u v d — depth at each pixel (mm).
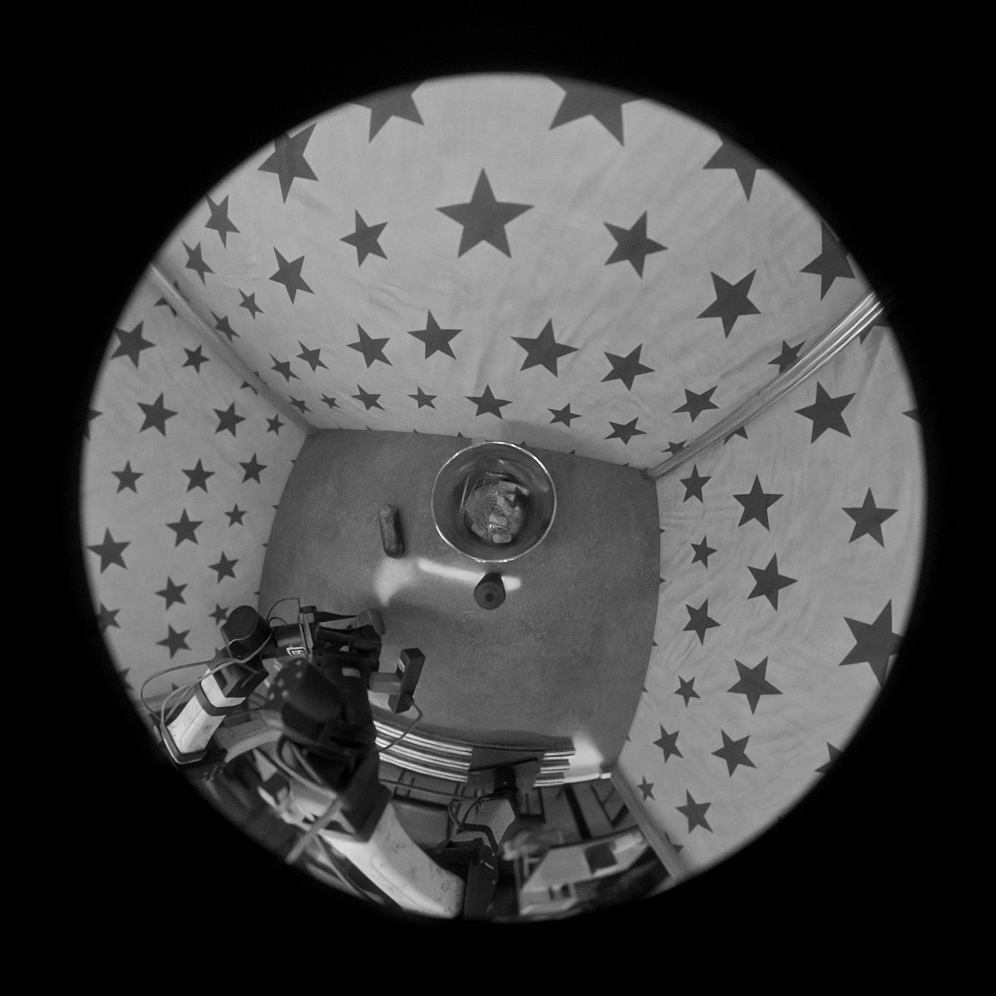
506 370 336
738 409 233
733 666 160
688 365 217
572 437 501
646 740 236
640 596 450
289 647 167
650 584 460
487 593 290
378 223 87
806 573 91
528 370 328
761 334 100
